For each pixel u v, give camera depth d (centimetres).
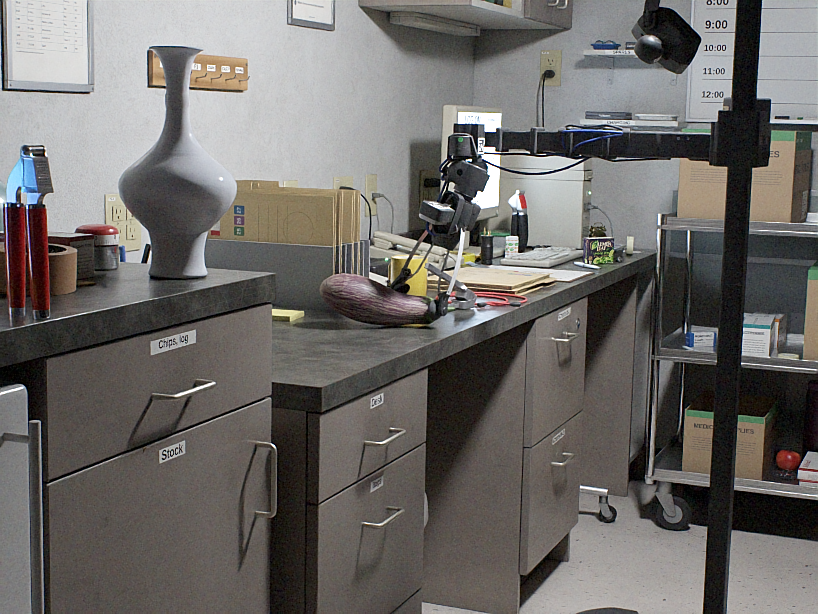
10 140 226.1
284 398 197.9
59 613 149.1
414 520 235.6
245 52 297.5
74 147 242.6
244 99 298.6
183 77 178.9
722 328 235.3
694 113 410.2
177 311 166.6
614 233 425.4
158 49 177.0
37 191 140.9
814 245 402.1
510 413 301.0
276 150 314.4
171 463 168.7
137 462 161.4
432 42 400.7
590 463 410.6
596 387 406.9
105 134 251.1
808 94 396.8
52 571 147.4
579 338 332.5
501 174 414.3
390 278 292.8
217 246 279.3
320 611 201.7
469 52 431.1
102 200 251.7
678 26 224.5
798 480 370.4
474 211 252.6
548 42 425.9
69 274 163.5
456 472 307.9
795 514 393.4
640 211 421.3
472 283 305.2
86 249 179.1
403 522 230.7
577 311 328.8
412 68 387.8
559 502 326.4
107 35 249.4
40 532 138.6
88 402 151.2
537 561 311.9
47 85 232.6
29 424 136.9
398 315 250.4
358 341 235.7
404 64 382.0
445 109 364.2
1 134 223.9
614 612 267.4
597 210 426.6
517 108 432.5
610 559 349.2
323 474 199.1
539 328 299.2
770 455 384.0
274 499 189.1
